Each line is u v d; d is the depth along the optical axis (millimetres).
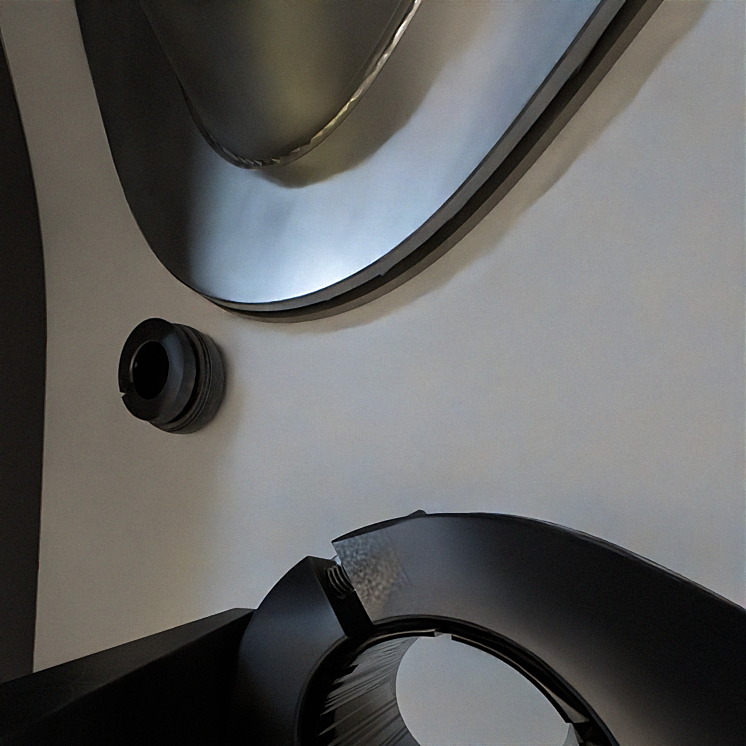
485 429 226
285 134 234
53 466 444
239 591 326
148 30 284
